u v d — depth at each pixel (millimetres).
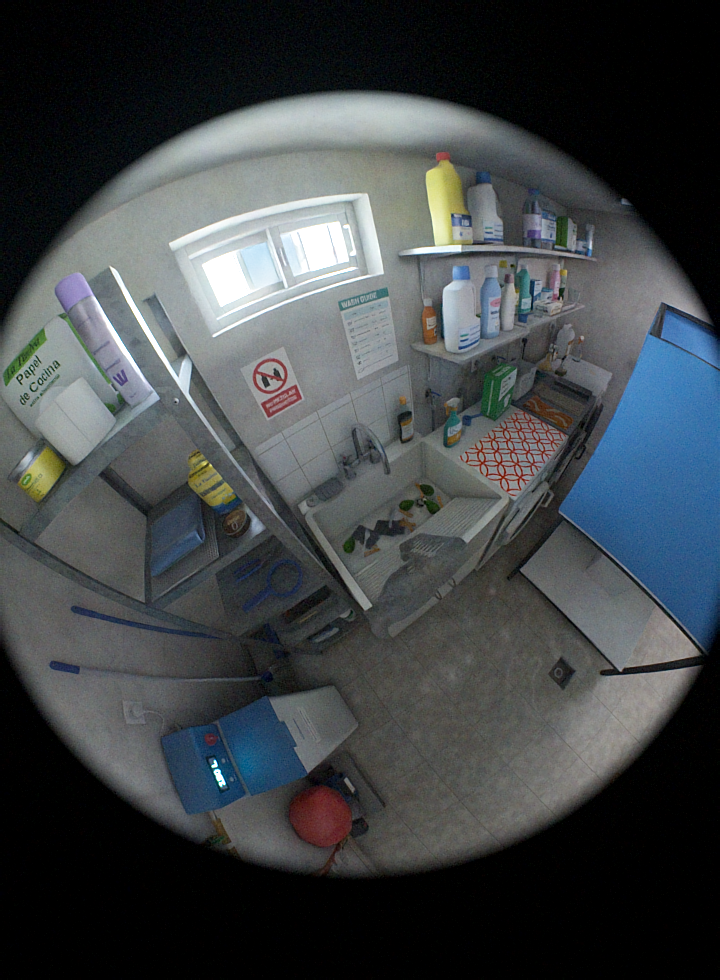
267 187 347
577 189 426
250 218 421
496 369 1066
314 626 1068
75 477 228
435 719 999
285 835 417
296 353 701
